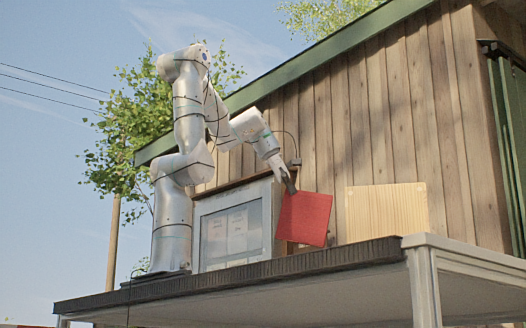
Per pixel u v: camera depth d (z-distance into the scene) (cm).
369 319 261.2
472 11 323.5
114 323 243.4
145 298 182.2
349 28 373.0
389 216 193.8
